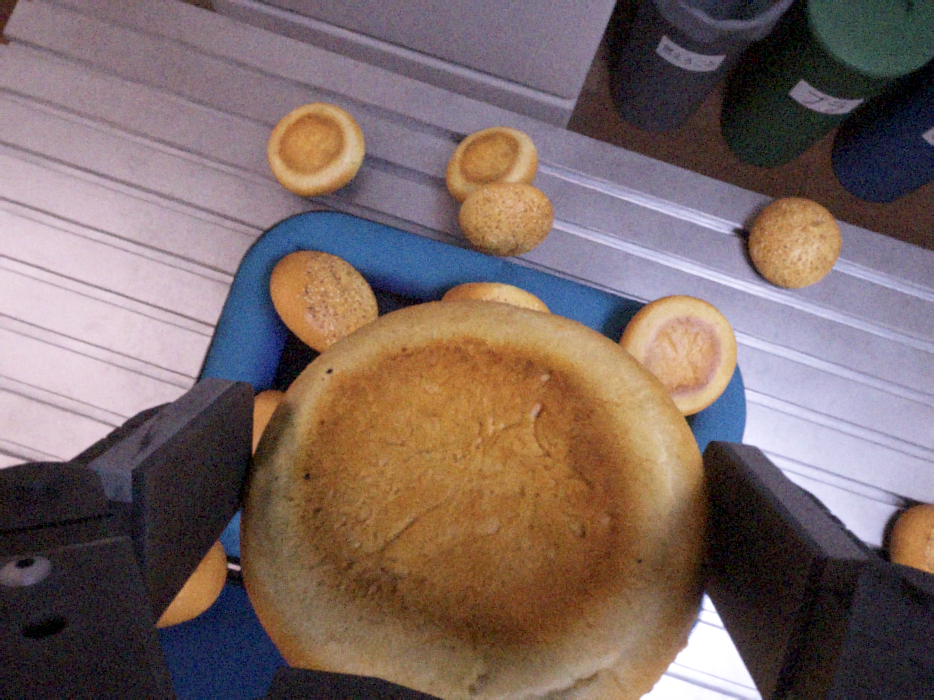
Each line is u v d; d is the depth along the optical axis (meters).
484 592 0.093
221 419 0.097
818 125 1.337
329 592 0.095
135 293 0.521
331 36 0.949
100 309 0.517
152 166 0.539
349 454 0.106
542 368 0.107
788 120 1.348
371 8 0.862
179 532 0.087
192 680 0.330
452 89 0.984
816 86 1.232
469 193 0.510
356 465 0.105
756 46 1.599
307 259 0.416
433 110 0.561
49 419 0.501
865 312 0.552
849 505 0.523
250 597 0.102
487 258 0.446
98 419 0.512
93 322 0.515
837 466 0.528
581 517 0.096
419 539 0.098
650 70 1.346
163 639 0.351
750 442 0.527
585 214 0.553
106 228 0.528
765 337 0.543
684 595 0.091
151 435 0.084
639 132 1.543
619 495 0.095
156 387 0.509
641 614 0.089
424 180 0.563
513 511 0.098
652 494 0.095
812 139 1.405
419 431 0.107
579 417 0.102
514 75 0.906
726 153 1.546
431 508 0.101
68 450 0.498
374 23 0.890
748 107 1.418
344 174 0.511
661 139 1.543
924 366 0.546
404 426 0.107
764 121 1.395
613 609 0.089
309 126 0.513
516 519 0.098
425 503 0.101
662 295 0.544
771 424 0.531
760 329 0.544
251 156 0.545
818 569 0.076
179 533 0.087
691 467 0.100
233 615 0.383
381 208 0.544
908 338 0.557
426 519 0.100
